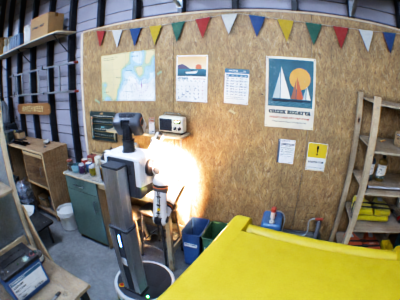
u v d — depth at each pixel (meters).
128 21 2.225
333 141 1.893
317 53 1.751
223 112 2.164
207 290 0.606
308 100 1.882
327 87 1.798
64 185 3.003
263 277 0.649
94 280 2.001
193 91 2.200
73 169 2.352
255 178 2.226
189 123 2.302
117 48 2.350
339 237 1.965
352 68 1.675
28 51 3.039
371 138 1.346
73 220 2.739
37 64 3.012
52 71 2.886
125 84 2.424
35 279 0.856
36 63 3.017
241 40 1.936
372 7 1.508
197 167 2.398
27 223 1.225
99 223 2.405
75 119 2.887
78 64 2.710
